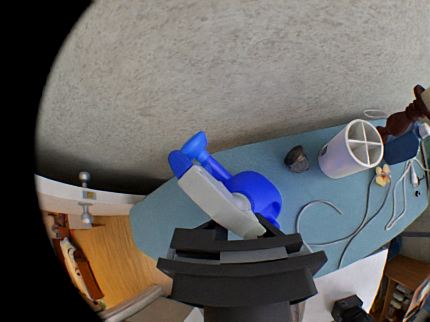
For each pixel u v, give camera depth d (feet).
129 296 2.239
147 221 0.969
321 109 1.162
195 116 0.879
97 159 0.828
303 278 0.184
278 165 1.075
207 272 0.182
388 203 0.936
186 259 0.217
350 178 1.022
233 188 0.534
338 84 0.836
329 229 0.928
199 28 0.342
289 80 0.755
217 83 0.660
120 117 0.572
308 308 0.949
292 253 0.248
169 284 2.881
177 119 0.842
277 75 0.700
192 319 1.827
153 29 0.257
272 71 0.665
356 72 0.712
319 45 0.516
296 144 1.112
